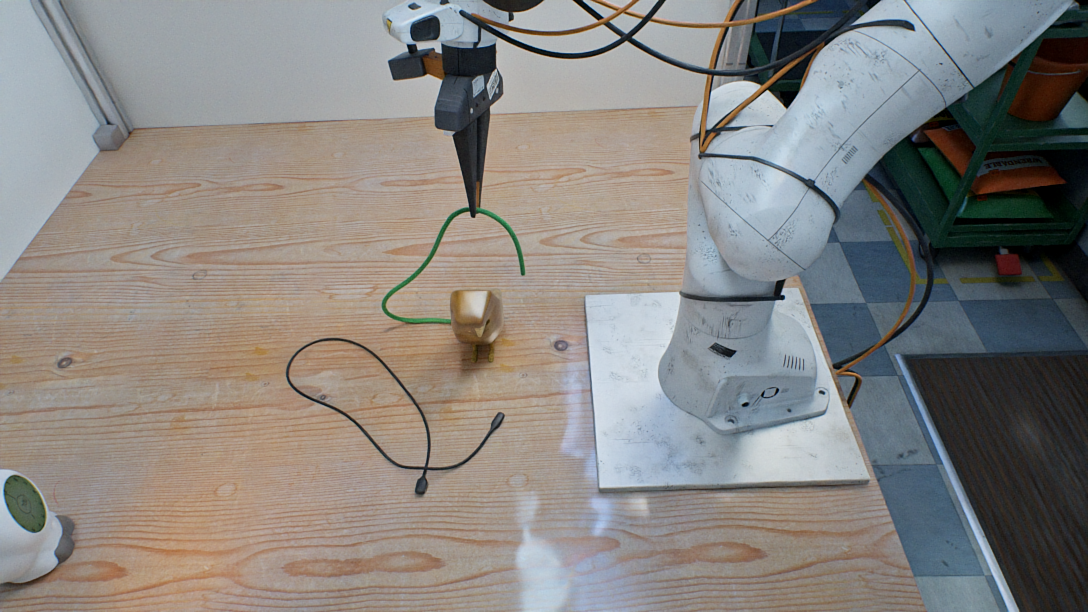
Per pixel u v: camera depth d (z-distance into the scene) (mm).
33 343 1061
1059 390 2028
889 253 2461
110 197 1314
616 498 848
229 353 1033
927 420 1975
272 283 1134
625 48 1370
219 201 1293
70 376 1013
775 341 859
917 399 2027
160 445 925
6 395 993
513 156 1359
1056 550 1704
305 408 958
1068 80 1967
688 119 1428
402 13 717
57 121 1307
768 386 878
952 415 1982
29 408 976
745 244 628
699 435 892
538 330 1042
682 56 1384
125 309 1105
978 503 1795
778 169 623
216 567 806
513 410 944
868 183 700
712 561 790
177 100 1436
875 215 2607
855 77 602
